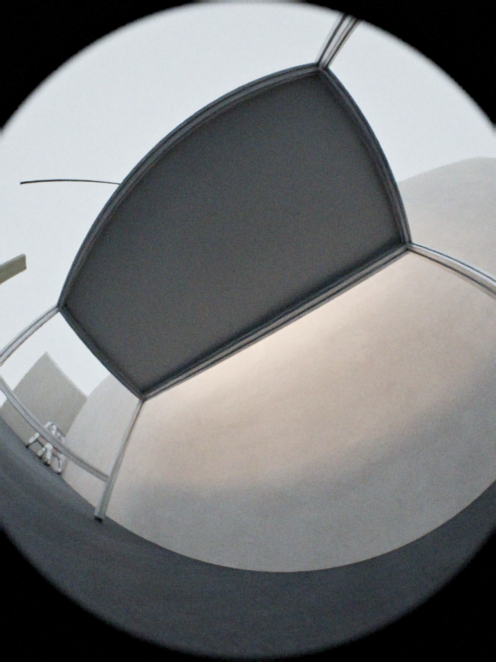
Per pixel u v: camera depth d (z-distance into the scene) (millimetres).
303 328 909
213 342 718
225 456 607
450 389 285
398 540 140
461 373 278
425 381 360
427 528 114
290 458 476
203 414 867
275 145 373
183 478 609
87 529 173
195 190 445
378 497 252
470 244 434
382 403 421
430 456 229
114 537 233
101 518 333
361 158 362
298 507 345
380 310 661
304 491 374
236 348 695
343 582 90
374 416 412
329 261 551
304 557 224
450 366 318
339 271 566
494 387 166
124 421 1385
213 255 551
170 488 591
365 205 444
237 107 304
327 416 511
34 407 2798
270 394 726
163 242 523
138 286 597
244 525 363
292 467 450
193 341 717
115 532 293
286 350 868
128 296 616
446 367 328
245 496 443
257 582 152
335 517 275
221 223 500
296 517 325
